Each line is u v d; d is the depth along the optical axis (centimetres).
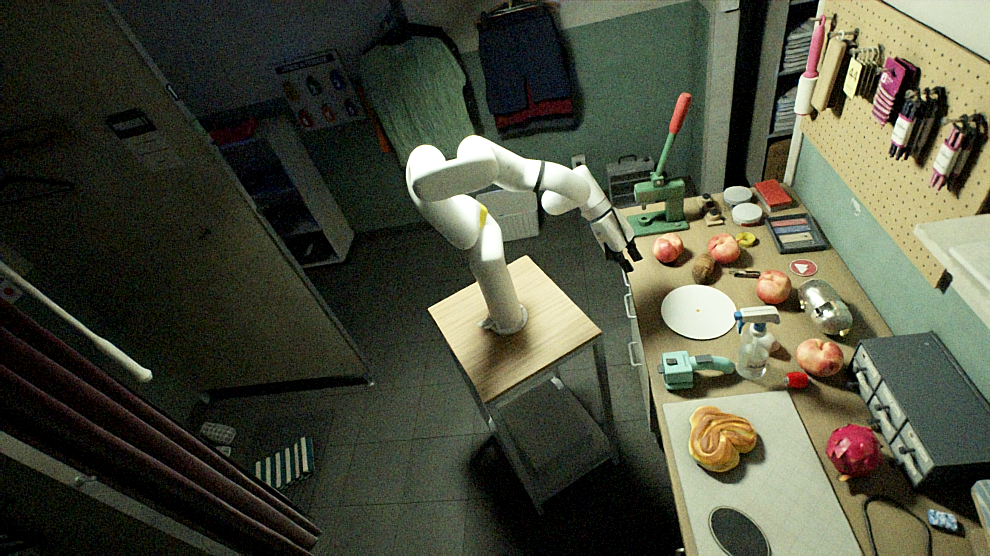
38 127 154.9
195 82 278.6
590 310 260.5
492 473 208.9
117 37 135.7
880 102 102.2
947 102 87.6
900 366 98.8
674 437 110.6
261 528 153.0
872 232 120.1
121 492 121.8
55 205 179.3
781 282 126.3
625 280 162.1
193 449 134.5
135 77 143.8
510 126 279.3
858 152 118.1
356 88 278.3
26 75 144.2
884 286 118.3
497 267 128.1
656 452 198.6
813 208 149.6
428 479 213.8
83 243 192.6
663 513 181.8
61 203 178.5
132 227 185.8
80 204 178.6
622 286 267.2
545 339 140.9
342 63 267.7
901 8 98.3
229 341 235.8
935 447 86.9
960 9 83.4
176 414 257.8
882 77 100.3
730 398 114.0
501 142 299.9
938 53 87.9
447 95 257.1
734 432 103.7
